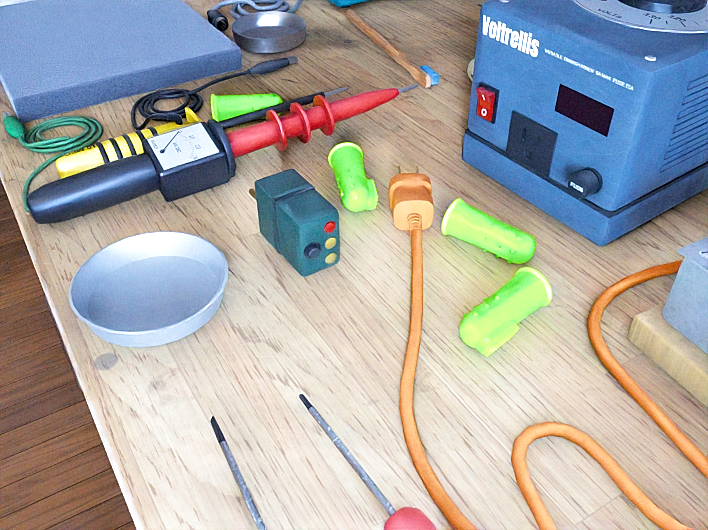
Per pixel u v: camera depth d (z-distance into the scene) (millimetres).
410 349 362
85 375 359
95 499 1164
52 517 1138
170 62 610
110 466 1214
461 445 325
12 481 1190
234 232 453
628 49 373
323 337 379
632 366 362
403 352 371
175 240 422
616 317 391
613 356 360
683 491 305
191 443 326
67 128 563
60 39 653
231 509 299
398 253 436
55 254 436
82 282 393
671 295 346
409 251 437
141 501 302
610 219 416
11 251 1684
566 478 311
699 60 375
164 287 409
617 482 304
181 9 713
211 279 411
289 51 682
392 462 318
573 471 313
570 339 378
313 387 352
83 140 538
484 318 363
